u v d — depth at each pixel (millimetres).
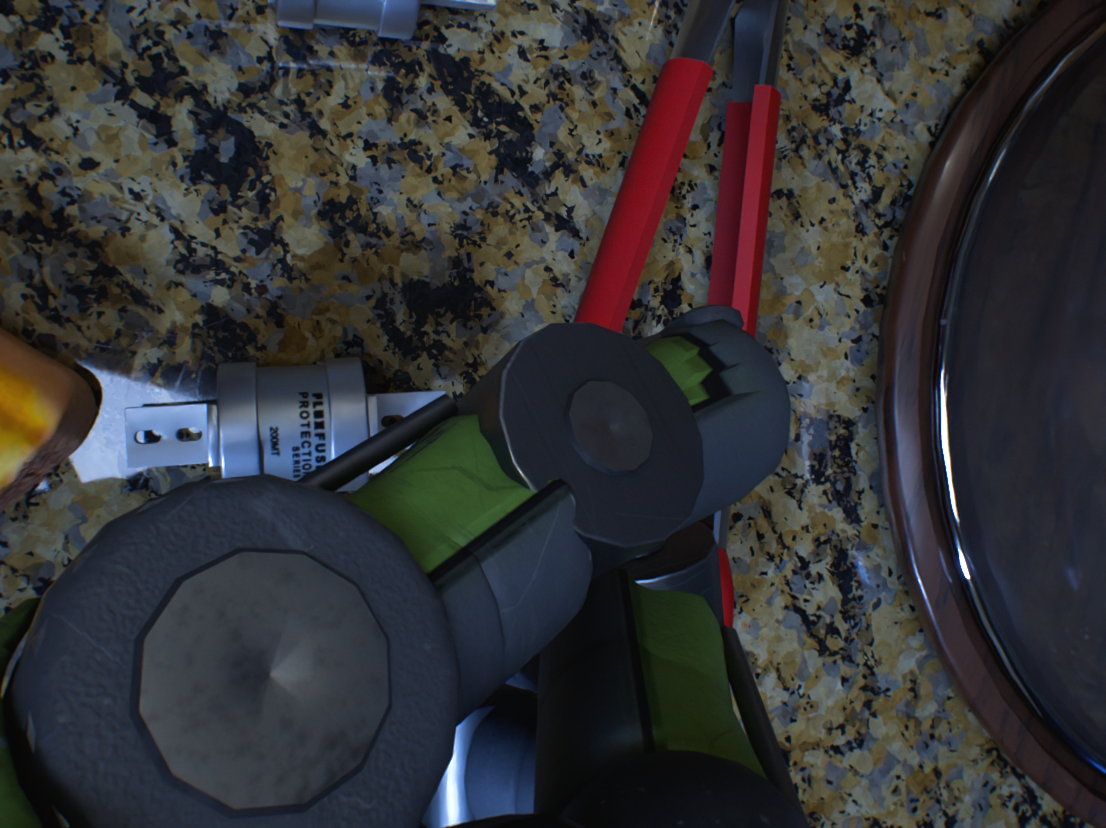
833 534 267
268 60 228
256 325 227
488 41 243
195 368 223
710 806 57
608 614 80
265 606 52
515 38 245
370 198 234
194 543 52
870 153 272
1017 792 282
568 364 74
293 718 50
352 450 71
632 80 253
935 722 275
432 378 238
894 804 271
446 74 240
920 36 277
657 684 72
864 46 272
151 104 221
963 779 277
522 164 245
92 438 217
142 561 50
